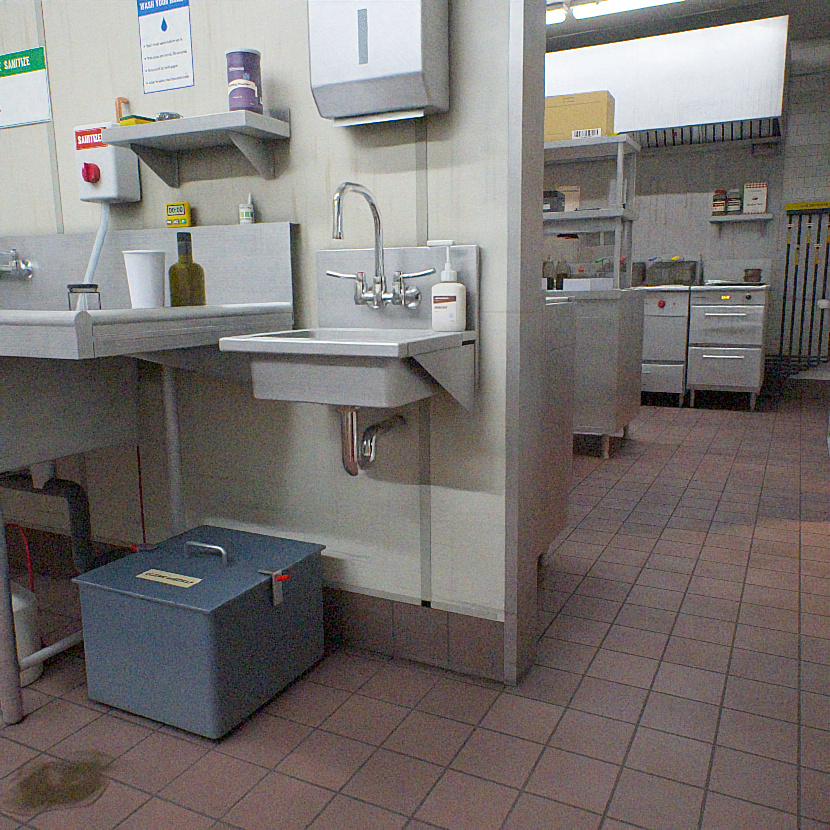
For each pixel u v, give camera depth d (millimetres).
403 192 1754
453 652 1889
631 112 5286
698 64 5054
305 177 1867
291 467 2028
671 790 1450
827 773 1497
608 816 1381
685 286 5685
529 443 1792
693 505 3264
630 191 4136
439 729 1652
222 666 1596
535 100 1669
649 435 4742
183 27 1960
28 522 2570
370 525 1942
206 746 1603
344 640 2039
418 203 1740
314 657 1913
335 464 1962
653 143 6139
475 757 1554
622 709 1721
